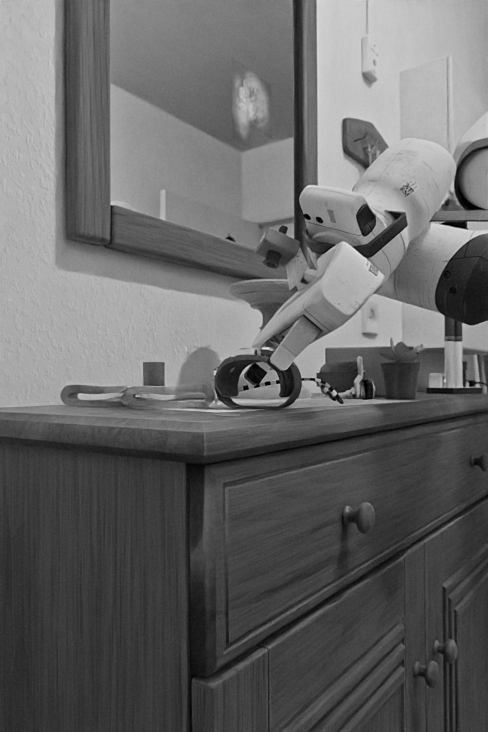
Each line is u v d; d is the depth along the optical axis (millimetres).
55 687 496
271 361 514
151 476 431
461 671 842
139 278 816
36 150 685
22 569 526
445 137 1556
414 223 598
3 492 545
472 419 942
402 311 1622
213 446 390
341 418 547
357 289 490
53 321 701
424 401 756
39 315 685
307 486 508
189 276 902
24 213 671
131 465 444
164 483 423
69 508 487
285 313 574
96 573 466
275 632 484
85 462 476
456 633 823
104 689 460
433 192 602
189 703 412
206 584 404
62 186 714
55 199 705
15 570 532
